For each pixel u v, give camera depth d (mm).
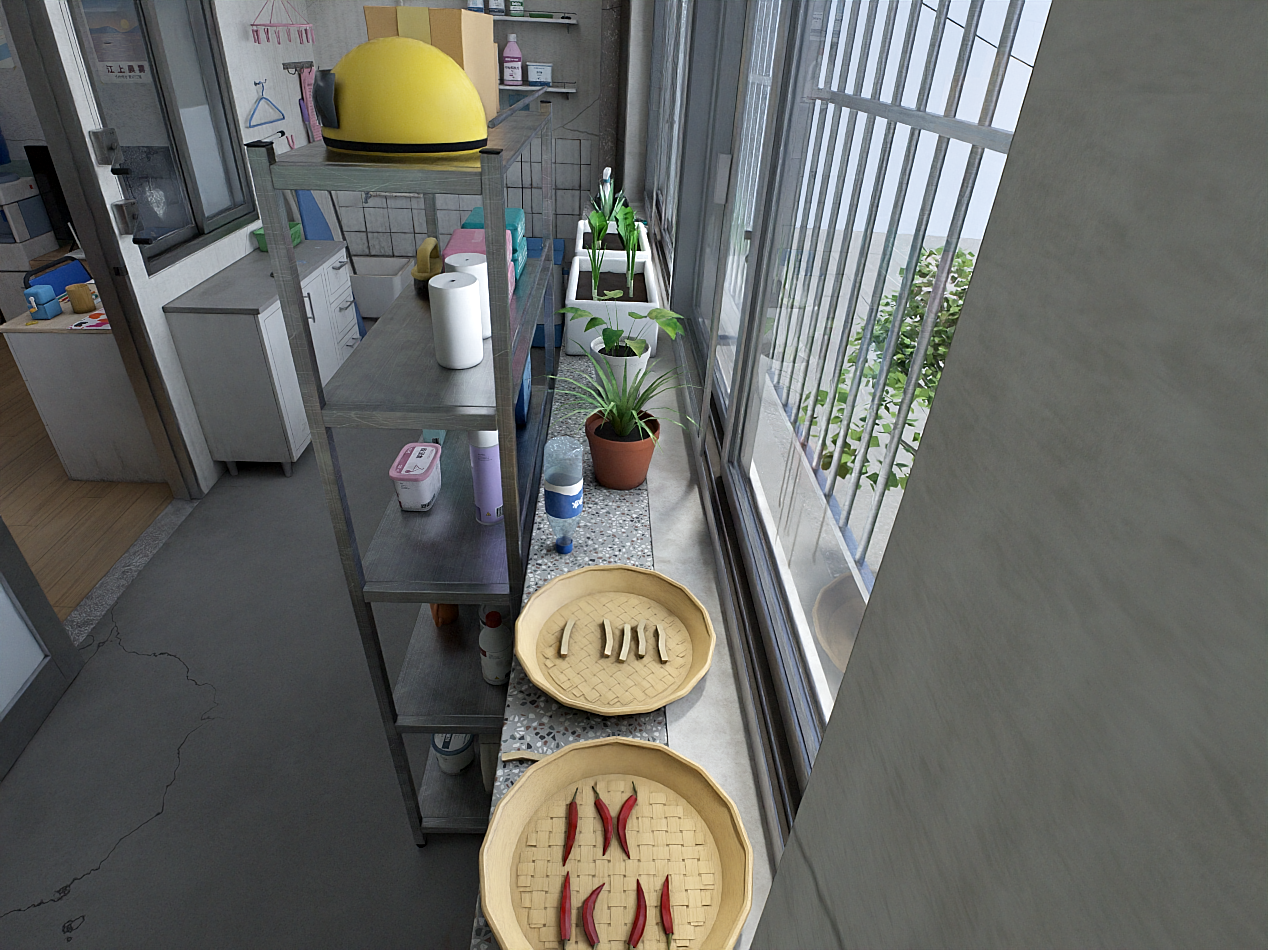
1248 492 99
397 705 1431
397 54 860
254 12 3062
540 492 1345
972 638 176
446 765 1705
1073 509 138
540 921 683
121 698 1964
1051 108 146
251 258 3067
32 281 2777
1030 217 154
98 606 2268
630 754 835
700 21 1553
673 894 714
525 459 1576
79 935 1427
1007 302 163
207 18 2706
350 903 1539
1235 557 101
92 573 2401
